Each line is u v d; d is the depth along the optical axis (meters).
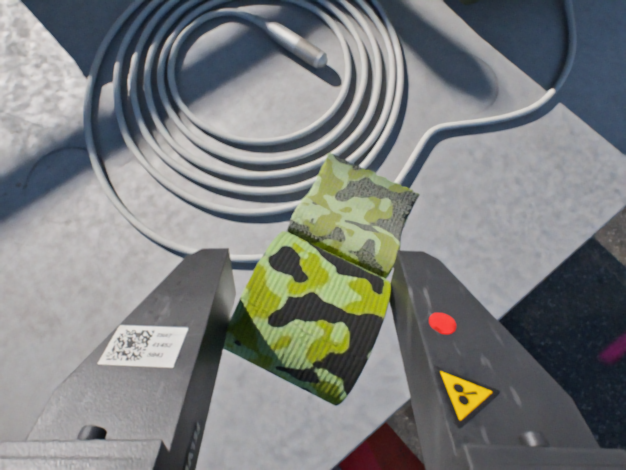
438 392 0.093
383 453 0.391
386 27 0.348
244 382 0.268
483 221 0.304
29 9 0.348
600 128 0.329
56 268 0.286
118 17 0.341
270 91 0.331
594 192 0.313
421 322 0.111
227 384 0.267
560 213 0.308
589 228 0.305
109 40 0.335
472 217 0.305
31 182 0.304
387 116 0.321
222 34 0.346
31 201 0.299
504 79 0.340
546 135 0.326
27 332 0.273
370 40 0.342
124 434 0.084
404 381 0.271
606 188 0.314
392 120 0.319
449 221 0.303
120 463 0.073
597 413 0.975
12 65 0.332
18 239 0.291
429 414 0.099
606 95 0.338
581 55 0.349
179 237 0.295
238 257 0.285
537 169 0.317
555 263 0.296
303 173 0.311
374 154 0.311
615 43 0.354
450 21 0.356
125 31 0.344
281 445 0.258
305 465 0.255
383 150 0.319
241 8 0.354
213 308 0.117
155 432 0.084
